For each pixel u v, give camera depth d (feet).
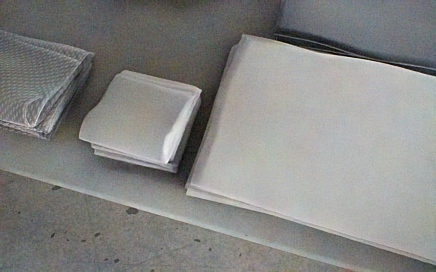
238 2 1.917
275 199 1.268
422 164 1.336
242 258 2.084
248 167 1.314
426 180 1.303
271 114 1.444
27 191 2.303
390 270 1.232
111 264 2.074
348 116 1.445
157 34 1.803
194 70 1.684
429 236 1.197
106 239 2.146
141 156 1.326
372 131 1.410
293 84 1.518
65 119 1.553
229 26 1.827
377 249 1.267
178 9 1.893
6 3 1.928
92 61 1.717
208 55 1.730
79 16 1.873
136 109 1.435
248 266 2.062
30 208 2.246
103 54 1.739
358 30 1.724
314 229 1.304
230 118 1.430
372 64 1.564
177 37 1.792
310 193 1.276
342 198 1.267
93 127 1.350
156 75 1.671
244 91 1.496
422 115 1.438
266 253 2.097
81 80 1.627
